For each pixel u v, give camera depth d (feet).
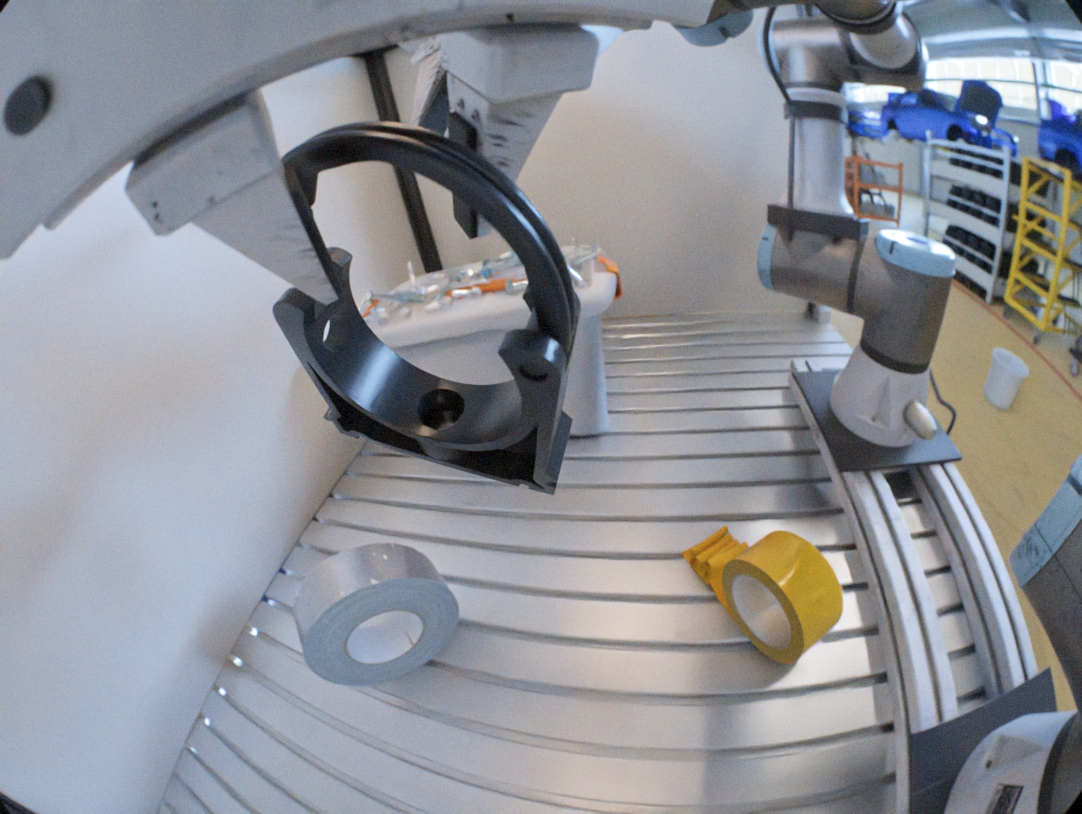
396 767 0.695
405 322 1.349
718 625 0.884
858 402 1.056
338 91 1.520
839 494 1.070
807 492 1.138
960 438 3.896
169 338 0.911
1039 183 3.003
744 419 1.509
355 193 1.799
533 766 0.682
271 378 1.368
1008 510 2.611
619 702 0.786
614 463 1.482
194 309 1.002
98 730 0.343
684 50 1.428
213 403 1.097
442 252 2.513
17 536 0.322
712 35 0.540
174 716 0.655
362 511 1.531
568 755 0.694
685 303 2.367
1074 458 2.178
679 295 2.345
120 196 0.627
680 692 0.766
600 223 2.183
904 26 0.339
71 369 0.559
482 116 0.179
